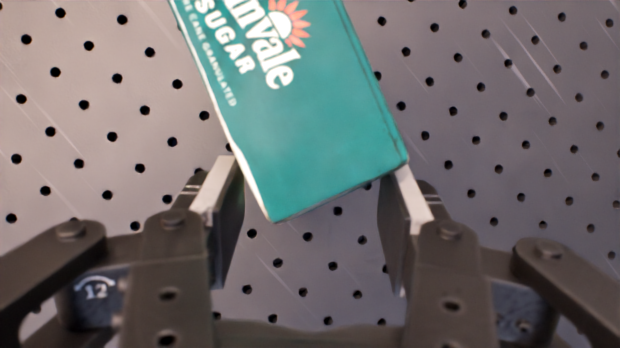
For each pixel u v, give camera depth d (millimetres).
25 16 263
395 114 290
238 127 106
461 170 296
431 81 297
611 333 69
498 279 88
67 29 266
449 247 88
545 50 301
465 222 297
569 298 76
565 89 303
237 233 128
